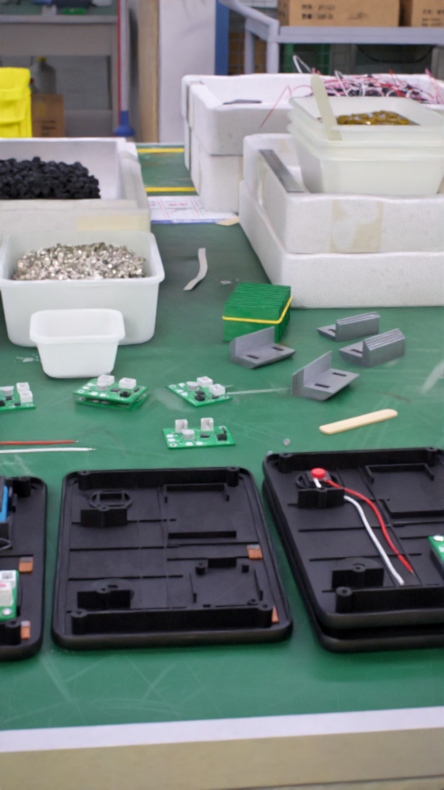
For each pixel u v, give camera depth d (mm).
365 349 938
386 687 544
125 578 626
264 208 1204
